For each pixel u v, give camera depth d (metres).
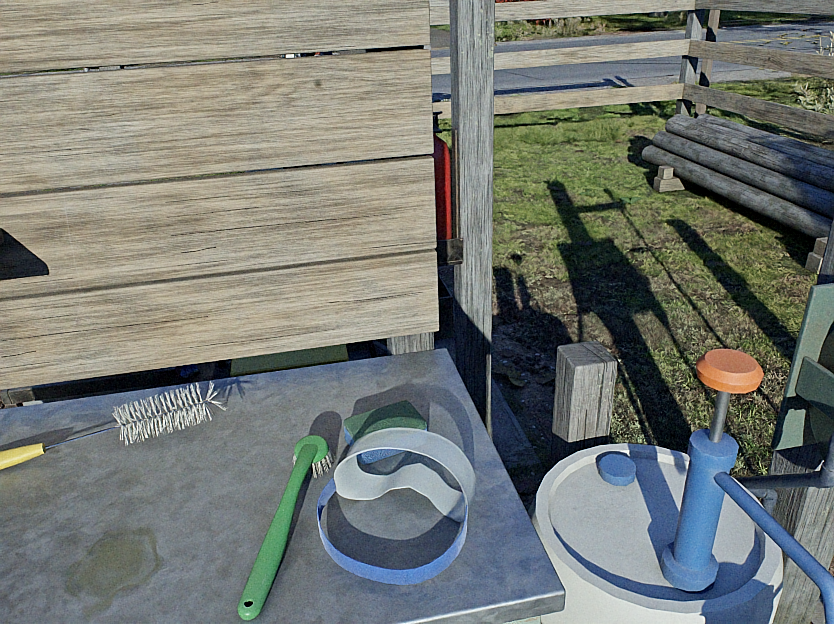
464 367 1.972
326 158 0.882
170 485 0.801
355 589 0.651
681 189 4.598
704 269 3.363
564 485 1.074
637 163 5.280
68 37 0.764
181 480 0.808
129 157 0.834
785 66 4.807
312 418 0.911
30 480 0.821
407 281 0.986
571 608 0.913
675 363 2.586
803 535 1.310
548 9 5.533
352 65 0.837
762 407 2.287
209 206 0.881
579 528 0.990
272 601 0.643
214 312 0.948
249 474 0.812
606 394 1.149
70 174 0.830
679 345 2.703
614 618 0.869
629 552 0.944
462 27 1.546
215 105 0.827
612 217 4.133
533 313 3.010
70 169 0.827
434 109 5.718
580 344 1.177
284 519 0.704
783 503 1.331
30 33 0.755
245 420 0.914
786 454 1.303
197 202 0.875
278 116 0.847
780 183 3.674
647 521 0.996
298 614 0.628
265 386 0.990
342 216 0.922
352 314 0.992
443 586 0.649
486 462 0.812
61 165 0.823
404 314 1.009
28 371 0.934
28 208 0.838
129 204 0.860
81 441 0.889
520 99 5.824
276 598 0.646
